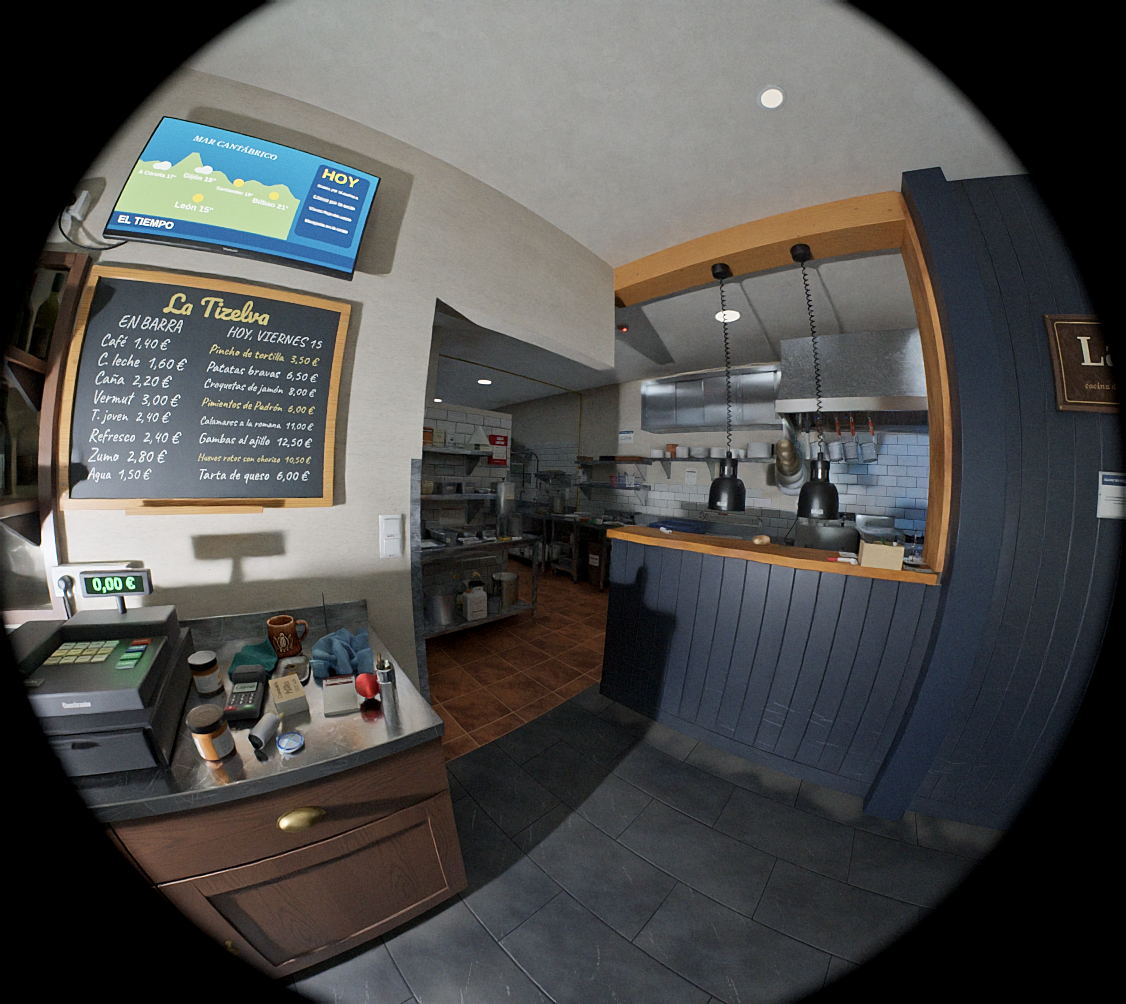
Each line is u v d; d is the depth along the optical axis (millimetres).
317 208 719
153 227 393
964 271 600
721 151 913
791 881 593
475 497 2843
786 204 1107
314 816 380
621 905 637
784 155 838
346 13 332
